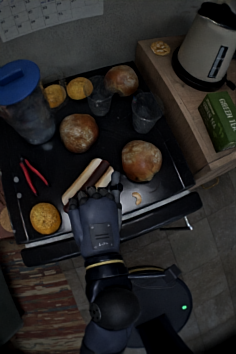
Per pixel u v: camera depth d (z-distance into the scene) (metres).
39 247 0.449
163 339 0.556
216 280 1.059
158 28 0.610
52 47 0.558
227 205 1.272
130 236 0.462
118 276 0.259
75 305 1.025
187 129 0.519
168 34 0.647
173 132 0.606
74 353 0.845
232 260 1.108
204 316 0.945
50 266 1.130
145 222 0.474
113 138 0.554
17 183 0.506
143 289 0.863
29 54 0.548
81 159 0.532
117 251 0.295
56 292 1.057
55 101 0.571
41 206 0.455
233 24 0.359
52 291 1.059
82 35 0.555
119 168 0.523
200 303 0.997
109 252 0.276
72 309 1.009
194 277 1.085
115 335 0.198
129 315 0.203
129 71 0.568
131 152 0.481
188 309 0.794
